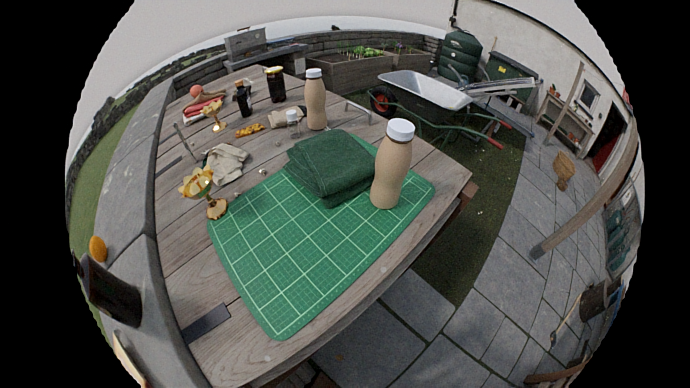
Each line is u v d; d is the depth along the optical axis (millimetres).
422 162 483
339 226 356
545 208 1430
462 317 891
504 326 805
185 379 113
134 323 124
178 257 281
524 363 573
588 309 525
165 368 107
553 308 784
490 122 2385
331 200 372
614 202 1076
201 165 450
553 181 1731
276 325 237
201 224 336
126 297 132
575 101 1969
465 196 441
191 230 324
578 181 1822
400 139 260
